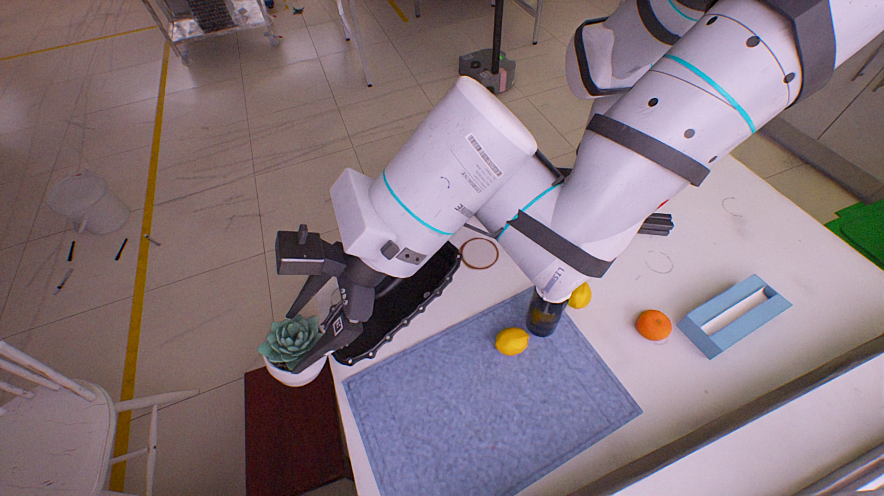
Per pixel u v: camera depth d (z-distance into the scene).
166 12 3.173
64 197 1.900
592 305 0.831
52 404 1.057
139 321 1.702
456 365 0.765
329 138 2.409
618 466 0.650
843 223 1.250
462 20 3.277
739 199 0.984
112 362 1.594
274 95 2.741
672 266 0.877
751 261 0.873
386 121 2.481
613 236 0.369
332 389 1.048
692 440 0.810
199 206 2.113
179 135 2.518
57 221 2.106
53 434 1.013
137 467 1.353
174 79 2.956
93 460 0.966
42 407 1.054
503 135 0.311
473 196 0.343
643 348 0.768
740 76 0.289
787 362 0.736
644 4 0.486
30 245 2.011
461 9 3.406
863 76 1.687
